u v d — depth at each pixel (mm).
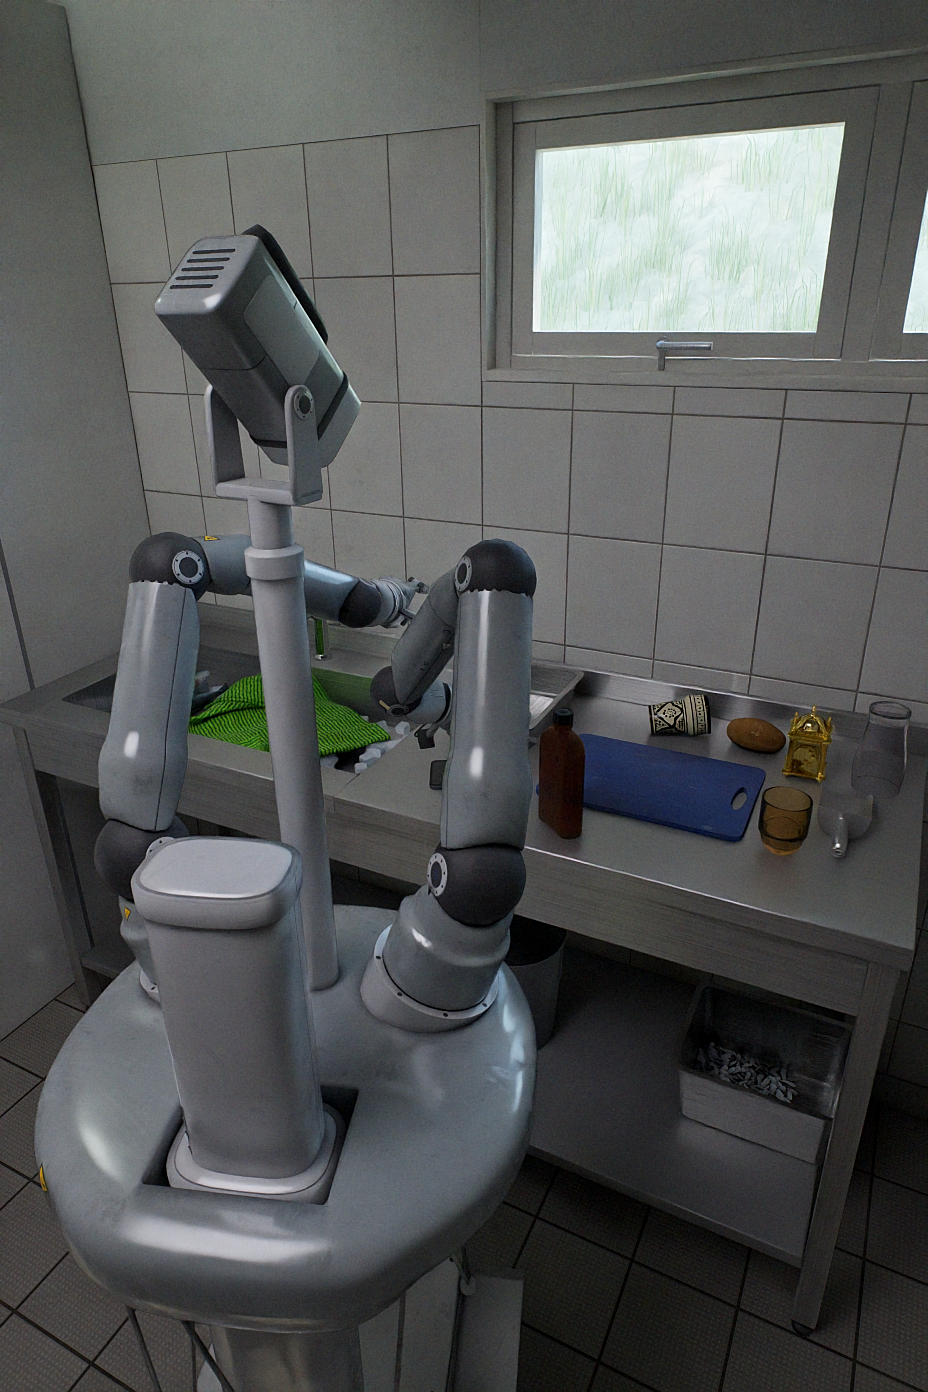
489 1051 979
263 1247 786
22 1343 1604
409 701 1212
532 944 2038
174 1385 1538
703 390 1639
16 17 1847
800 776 1624
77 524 2199
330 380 834
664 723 1748
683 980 2163
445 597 1053
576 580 1897
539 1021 1901
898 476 1547
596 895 1434
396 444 1972
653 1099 1824
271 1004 768
